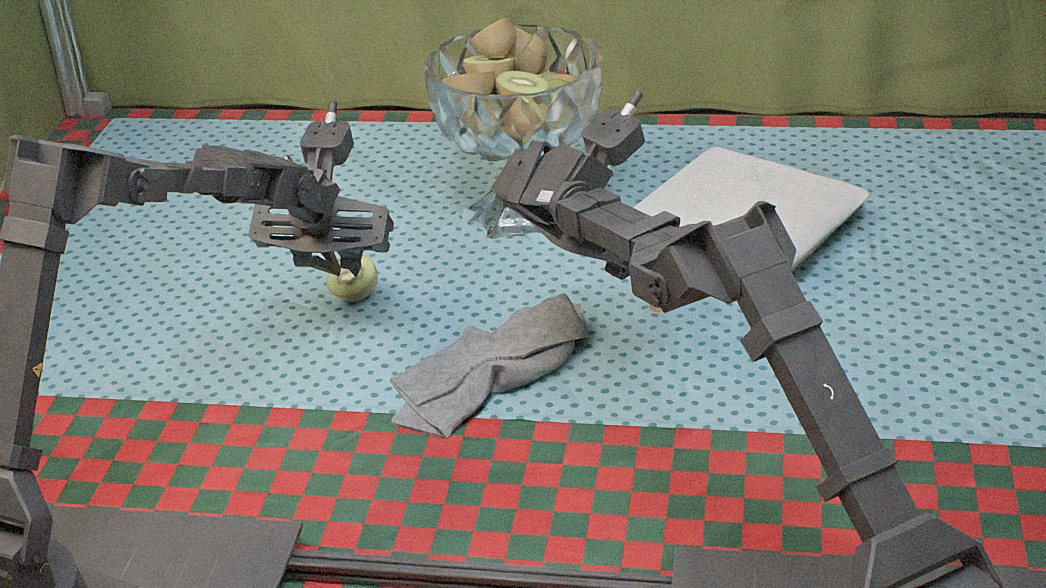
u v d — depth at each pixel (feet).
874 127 6.455
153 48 7.008
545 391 5.074
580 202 4.278
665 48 6.565
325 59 6.866
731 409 4.916
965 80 6.393
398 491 4.708
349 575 4.371
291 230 5.202
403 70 6.863
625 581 4.224
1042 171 6.032
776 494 4.561
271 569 4.330
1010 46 6.307
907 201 5.919
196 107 7.139
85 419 5.148
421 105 6.933
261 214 5.253
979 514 4.419
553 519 4.545
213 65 7.021
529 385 5.107
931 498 4.492
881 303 5.352
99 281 5.889
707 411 4.917
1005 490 4.496
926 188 5.991
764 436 4.793
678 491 4.607
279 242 5.195
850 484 3.453
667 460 4.732
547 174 4.435
